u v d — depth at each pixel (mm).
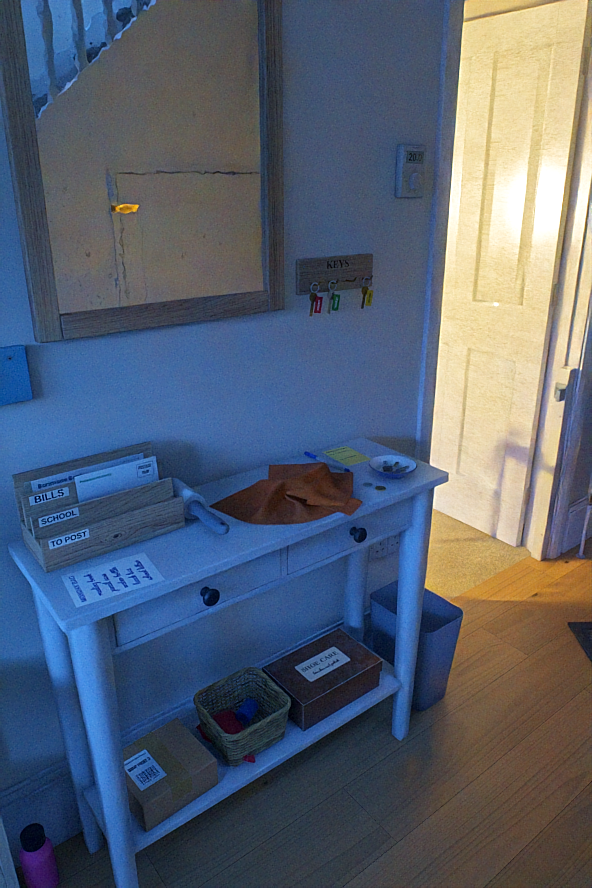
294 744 1518
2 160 1037
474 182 2477
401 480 1461
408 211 1617
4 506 1204
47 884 1367
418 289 1720
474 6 2557
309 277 1469
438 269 1721
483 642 2164
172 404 1362
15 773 1384
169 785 1325
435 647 1778
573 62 2081
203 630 1600
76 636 1035
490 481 2757
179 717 1616
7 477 1192
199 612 1203
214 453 1465
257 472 1503
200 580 1179
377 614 1884
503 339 2536
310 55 1323
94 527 1141
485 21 2287
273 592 1713
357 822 1547
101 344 1229
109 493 1227
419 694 1844
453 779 1660
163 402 1348
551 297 2345
